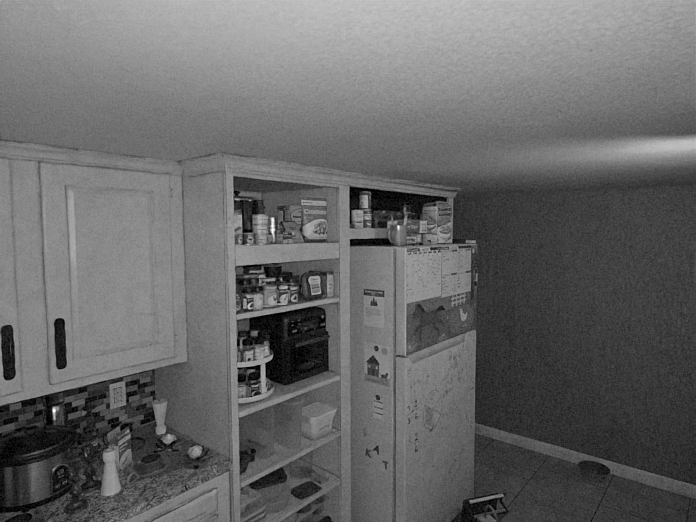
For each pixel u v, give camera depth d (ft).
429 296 8.092
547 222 11.866
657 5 1.994
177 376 6.853
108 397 6.778
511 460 11.857
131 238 5.879
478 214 13.076
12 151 4.889
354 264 8.173
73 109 3.633
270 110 3.689
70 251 5.358
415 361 8.090
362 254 8.041
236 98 3.353
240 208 6.927
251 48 2.441
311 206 7.309
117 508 5.011
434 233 8.747
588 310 11.350
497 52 2.511
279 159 6.184
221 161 5.706
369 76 2.890
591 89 3.177
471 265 9.370
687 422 10.170
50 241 5.179
